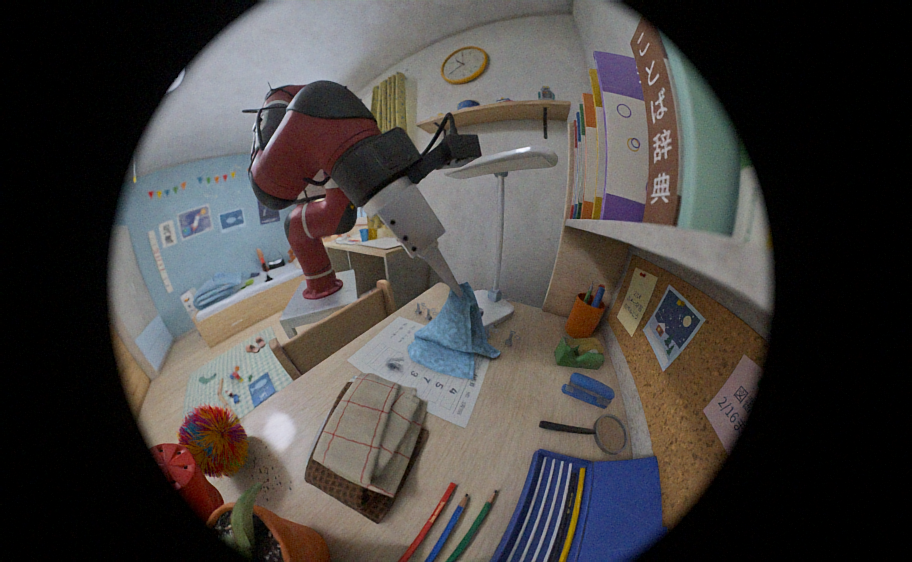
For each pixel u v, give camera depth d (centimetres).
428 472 12.4
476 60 41.6
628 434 9.8
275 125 12.3
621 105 5.7
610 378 20.2
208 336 68.2
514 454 13.7
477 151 16.7
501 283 94.6
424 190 97.7
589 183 18.7
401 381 25.2
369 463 10.8
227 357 71.7
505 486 10.1
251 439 8.7
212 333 73.1
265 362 84.7
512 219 77.8
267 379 71.8
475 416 19.6
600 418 13.8
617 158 9.5
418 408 19.9
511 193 72.6
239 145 74.8
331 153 11.5
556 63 26.3
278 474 6.8
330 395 20.6
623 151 8.6
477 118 58.4
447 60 46.8
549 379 23.9
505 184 72.3
